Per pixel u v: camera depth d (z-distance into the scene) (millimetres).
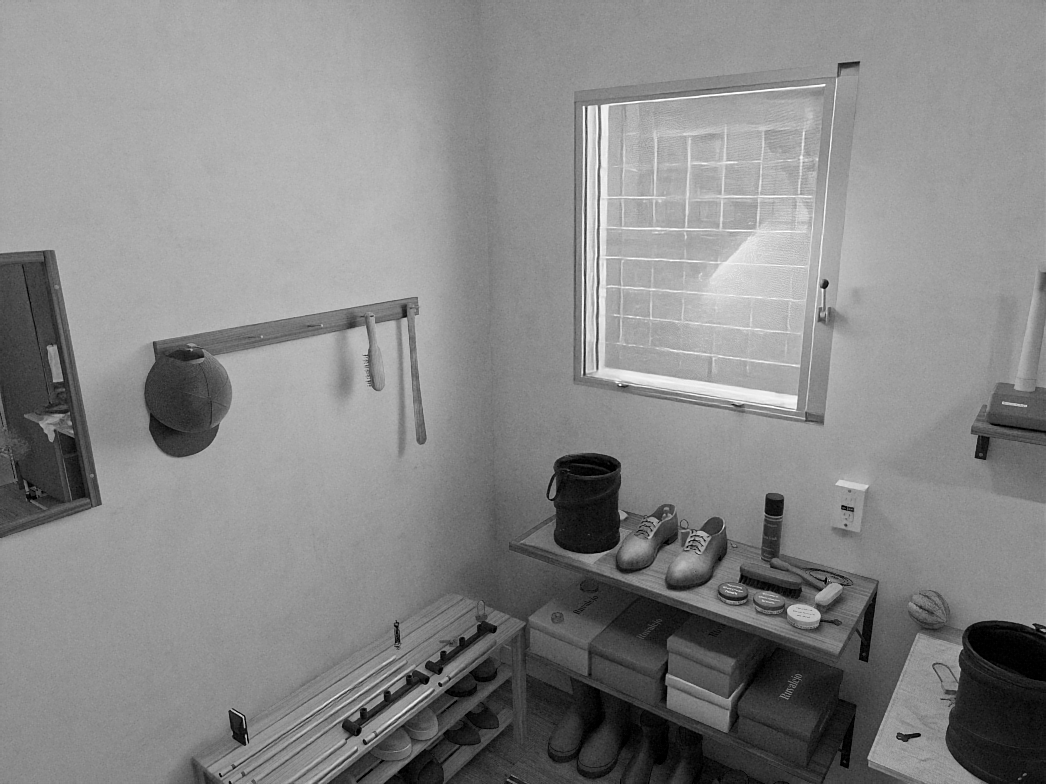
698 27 1924
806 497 2038
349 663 2213
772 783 2306
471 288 2477
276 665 2057
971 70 1597
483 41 2334
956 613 1871
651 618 2297
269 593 2001
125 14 1496
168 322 1663
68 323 1483
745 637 2034
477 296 2508
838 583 1954
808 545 2066
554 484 2575
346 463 2151
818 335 1921
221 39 1663
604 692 2398
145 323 1622
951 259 1700
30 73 1381
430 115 2209
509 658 2908
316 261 1960
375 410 2211
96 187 1501
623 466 2383
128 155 1541
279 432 1948
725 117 1945
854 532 1980
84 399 1545
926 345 1772
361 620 2298
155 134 1579
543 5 2179
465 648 2276
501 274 2504
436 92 2214
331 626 2201
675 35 1965
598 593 2443
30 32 1371
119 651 1688
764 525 2047
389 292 2184
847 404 1915
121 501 1640
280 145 1822
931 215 1704
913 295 1765
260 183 1794
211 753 1866
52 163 1432
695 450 2212
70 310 1497
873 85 1715
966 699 1398
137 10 1513
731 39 1881
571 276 2336
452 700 2325
